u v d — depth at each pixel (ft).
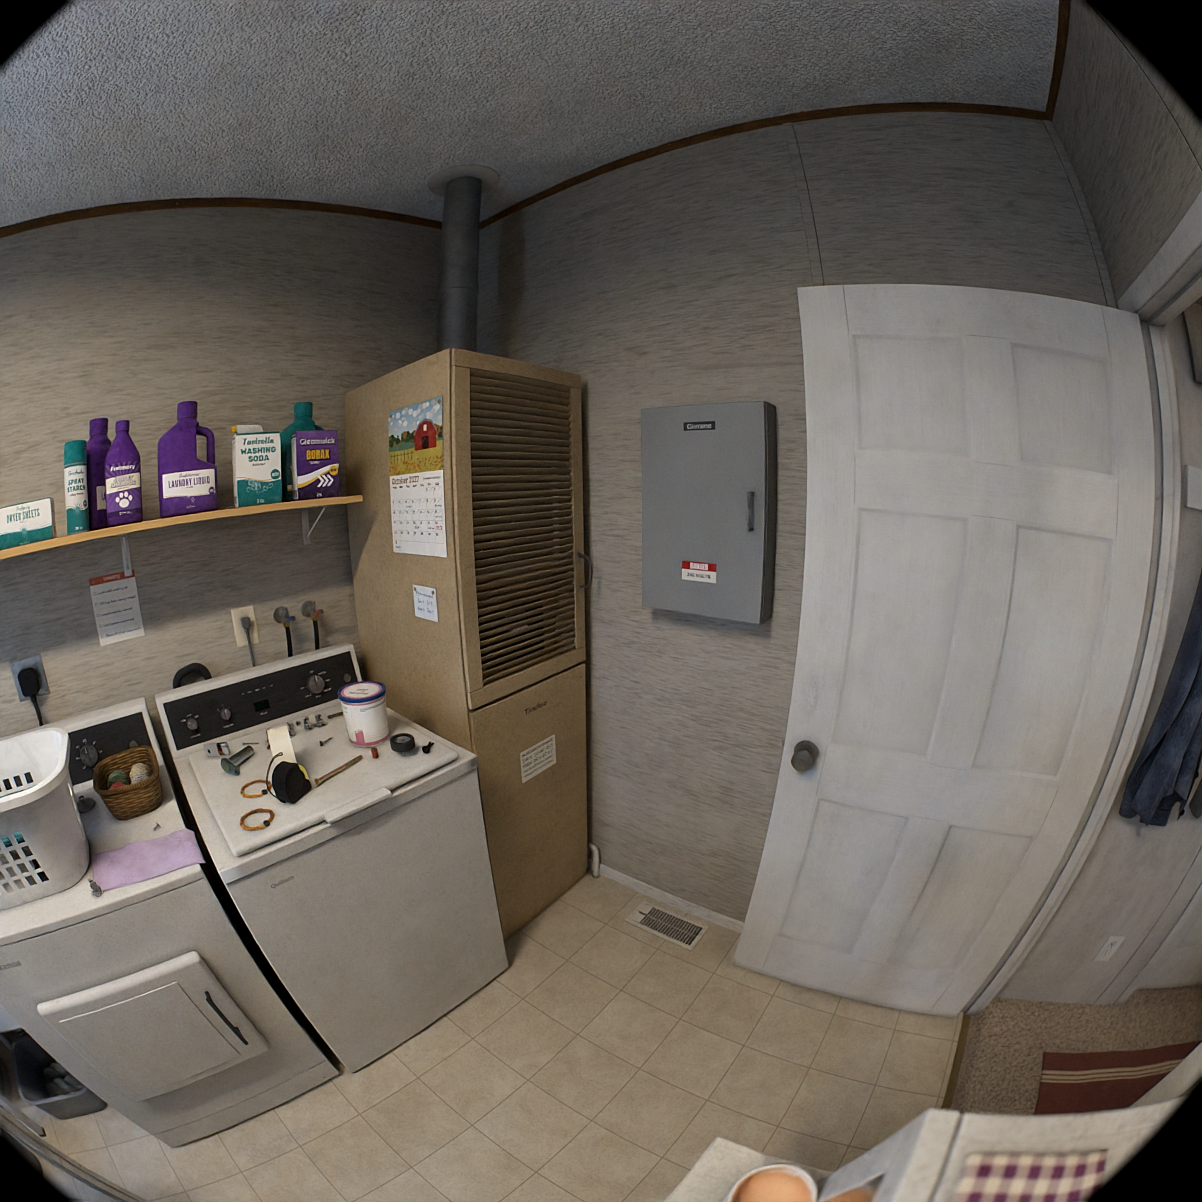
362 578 5.017
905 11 0.921
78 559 2.792
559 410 4.626
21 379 1.942
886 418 2.838
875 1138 1.818
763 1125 2.354
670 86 2.589
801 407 3.664
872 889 3.396
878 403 2.846
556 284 4.894
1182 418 1.436
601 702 5.630
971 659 2.742
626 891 5.842
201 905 2.105
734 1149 0.898
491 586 4.251
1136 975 1.500
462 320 4.434
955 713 2.856
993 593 2.582
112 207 2.027
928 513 2.796
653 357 4.405
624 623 5.229
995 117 1.564
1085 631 2.143
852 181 2.742
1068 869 2.249
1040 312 1.888
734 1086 2.865
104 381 2.680
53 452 2.415
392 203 4.345
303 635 4.831
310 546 4.783
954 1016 2.785
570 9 1.603
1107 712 2.034
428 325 5.437
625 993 4.198
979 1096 1.710
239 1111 1.857
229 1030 1.977
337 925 2.867
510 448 4.199
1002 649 2.596
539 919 5.363
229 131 2.010
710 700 4.745
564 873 5.676
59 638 2.673
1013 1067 1.804
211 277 3.229
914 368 2.620
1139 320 1.374
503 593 4.394
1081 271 1.729
